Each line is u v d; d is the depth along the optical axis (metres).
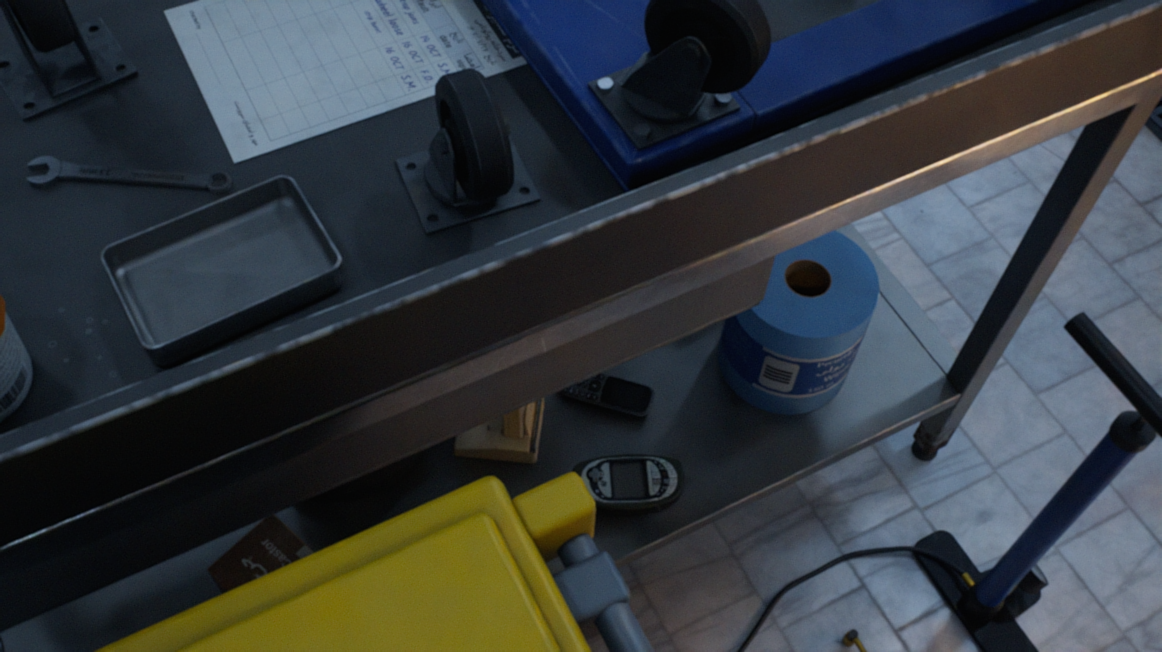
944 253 2.084
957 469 1.842
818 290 1.572
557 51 1.004
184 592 1.471
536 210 0.957
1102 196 2.169
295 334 0.765
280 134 0.996
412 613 0.721
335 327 0.770
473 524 0.755
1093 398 1.922
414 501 1.548
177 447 0.787
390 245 0.933
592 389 1.632
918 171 0.995
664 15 0.884
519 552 0.762
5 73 1.024
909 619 1.702
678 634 1.681
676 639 1.677
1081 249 2.097
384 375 0.840
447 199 0.943
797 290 1.597
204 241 0.927
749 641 1.670
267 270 0.913
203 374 0.746
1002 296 1.491
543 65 1.015
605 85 0.969
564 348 1.063
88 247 0.925
